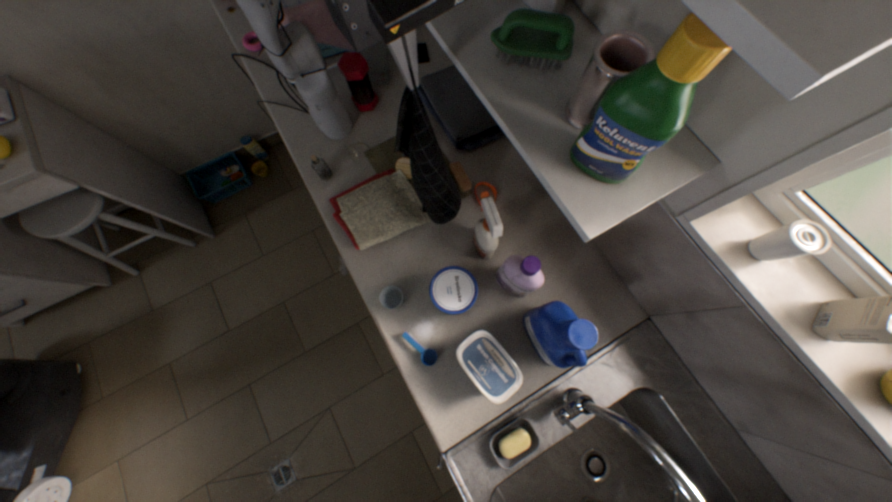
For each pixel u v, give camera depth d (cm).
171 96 150.4
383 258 91.0
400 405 162.4
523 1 59.5
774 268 57.7
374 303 87.5
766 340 59.1
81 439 158.0
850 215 53.8
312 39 72.9
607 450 101.7
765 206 60.9
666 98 33.5
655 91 33.5
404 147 71.9
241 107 171.2
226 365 167.0
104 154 140.9
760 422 71.3
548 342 68.6
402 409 161.9
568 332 60.1
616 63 46.5
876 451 52.6
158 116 155.1
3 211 115.9
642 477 99.8
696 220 60.1
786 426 65.7
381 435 158.6
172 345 169.6
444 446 78.2
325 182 97.5
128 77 136.8
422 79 100.1
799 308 55.9
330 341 170.6
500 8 59.2
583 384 82.5
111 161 142.3
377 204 92.2
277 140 200.5
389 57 110.9
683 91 32.8
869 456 54.3
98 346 169.4
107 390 163.8
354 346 170.0
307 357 168.3
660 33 49.2
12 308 152.2
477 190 97.1
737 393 72.6
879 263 53.8
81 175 123.9
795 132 41.4
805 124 40.2
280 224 188.6
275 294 177.2
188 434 158.4
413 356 83.8
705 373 78.5
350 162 99.4
